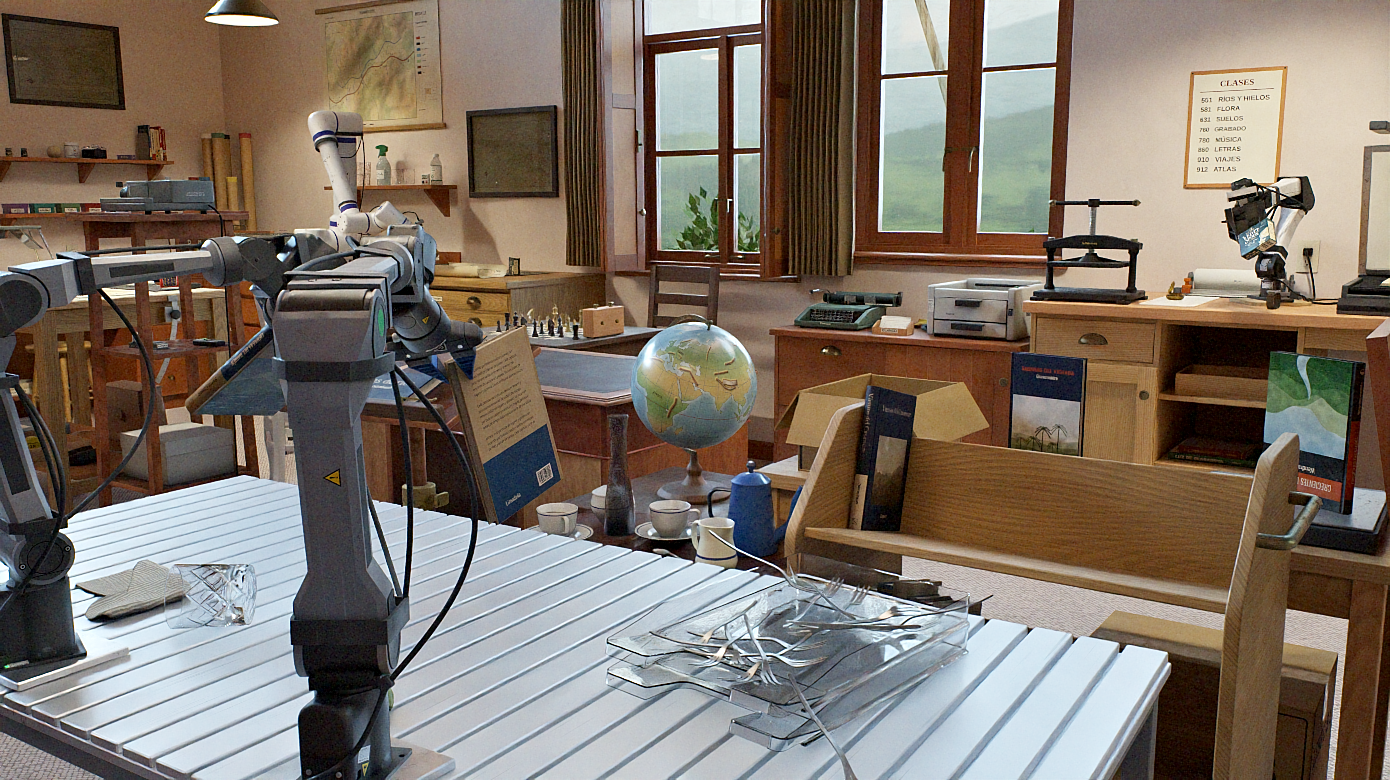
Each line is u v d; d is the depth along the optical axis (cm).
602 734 116.6
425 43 666.1
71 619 134.0
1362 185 387.6
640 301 603.7
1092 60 458.2
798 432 229.7
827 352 481.8
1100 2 453.5
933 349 455.3
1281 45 420.0
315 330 96.5
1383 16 401.1
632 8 578.7
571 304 594.7
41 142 689.7
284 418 470.4
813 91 519.7
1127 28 449.2
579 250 609.9
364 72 698.7
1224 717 147.6
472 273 579.3
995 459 198.5
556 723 119.1
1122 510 186.0
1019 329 447.6
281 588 159.2
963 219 509.6
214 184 764.0
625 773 107.4
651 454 316.6
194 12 760.5
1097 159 462.4
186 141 764.2
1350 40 407.6
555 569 166.9
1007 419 442.0
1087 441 412.4
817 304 509.1
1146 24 445.0
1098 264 405.3
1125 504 185.8
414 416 228.8
